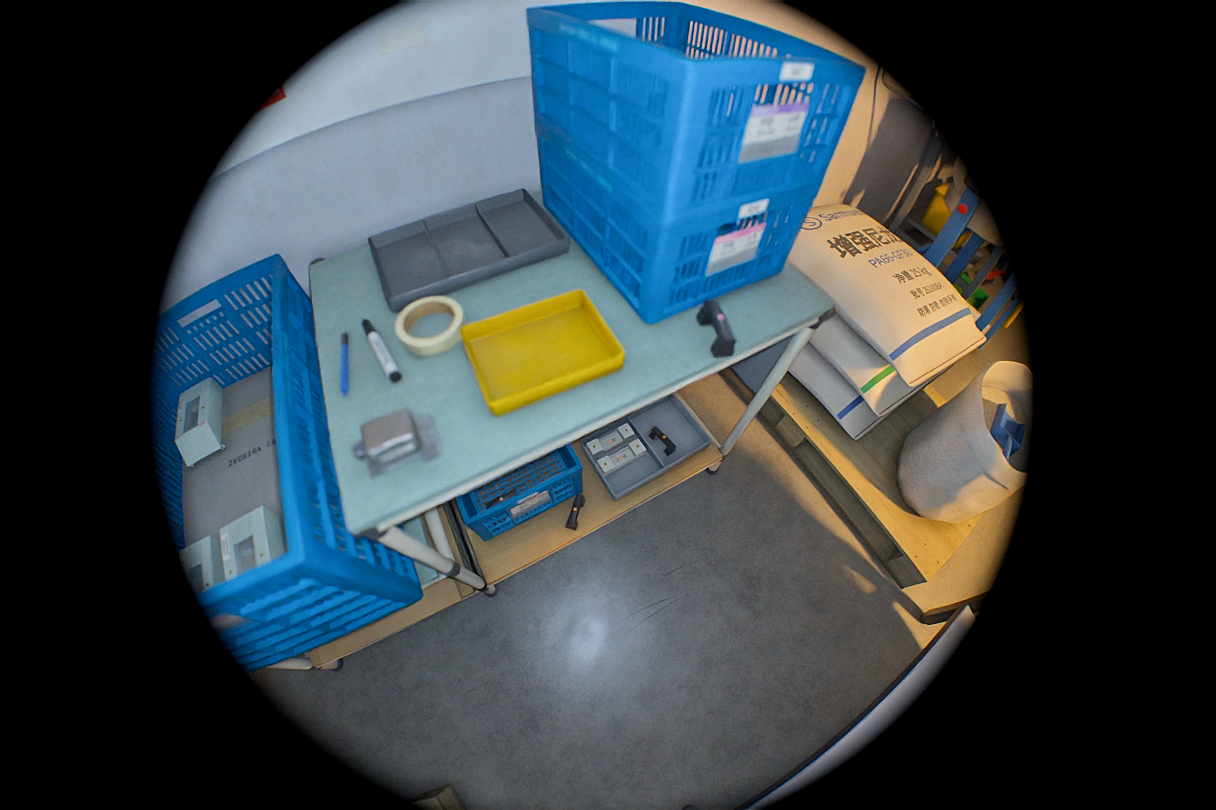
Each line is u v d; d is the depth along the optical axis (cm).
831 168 130.1
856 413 115.2
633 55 36.0
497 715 89.6
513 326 59.3
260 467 66.7
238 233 60.6
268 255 66.8
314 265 69.3
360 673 93.2
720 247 53.9
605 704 91.4
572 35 43.0
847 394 115.7
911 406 126.3
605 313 61.8
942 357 93.6
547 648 98.7
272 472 66.3
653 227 47.0
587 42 41.2
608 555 112.2
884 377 102.6
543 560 111.3
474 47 55.2
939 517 96.0
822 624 100.8
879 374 102.7
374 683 92.1
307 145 56.9
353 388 53.5
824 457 117.0
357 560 48.7
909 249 105.0
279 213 62.6
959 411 88.4
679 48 62.2
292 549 37.2
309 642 60.6
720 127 37.8
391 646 97.5
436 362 56.1
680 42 61.2
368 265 68.7
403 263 68.2
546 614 103.4
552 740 86.7
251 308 68.6
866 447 117.6
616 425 117.1
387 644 97.7
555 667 96.2
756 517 118.3
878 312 94.4
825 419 123.3
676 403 120.7
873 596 104.2
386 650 96.9
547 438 49.5
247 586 34.9
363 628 85.8
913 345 89.8
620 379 54.6
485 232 73.1
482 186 79.4
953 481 87.1
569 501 105.8
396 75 53.1
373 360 56.3
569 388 53.1
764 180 47.8
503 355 56.4
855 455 116.1
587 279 66.2
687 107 34.0
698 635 100.4
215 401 71.4
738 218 49.9
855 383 106.6
